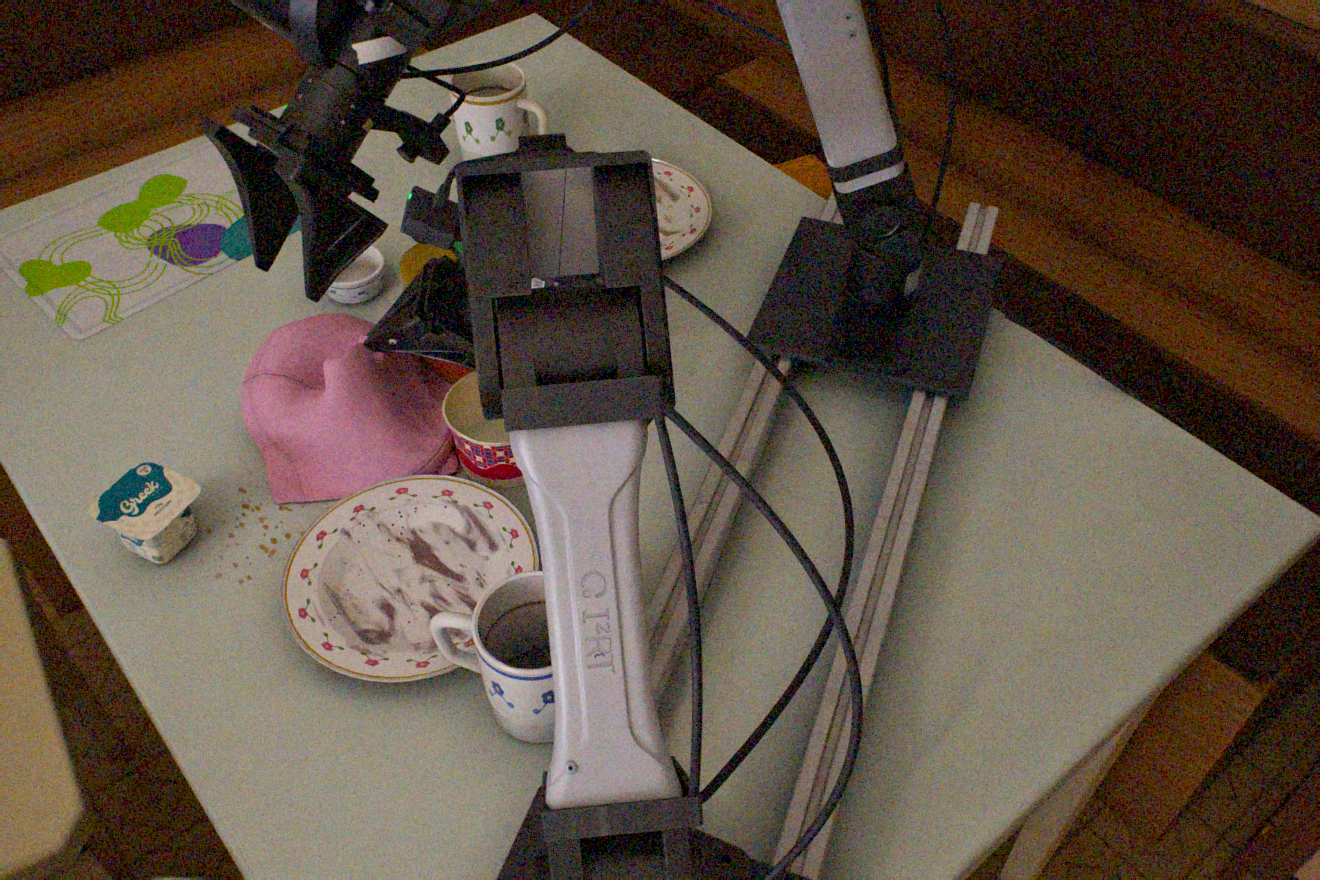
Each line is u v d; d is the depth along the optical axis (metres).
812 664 0.600
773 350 1.006
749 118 1.868
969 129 1.720
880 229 0.946
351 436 0.910
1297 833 1.305
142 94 1.788
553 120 1.319
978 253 1.097
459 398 0.950
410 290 0.901
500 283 0.541
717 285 1.120
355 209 0.837
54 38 1.622
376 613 0.853
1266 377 1.454
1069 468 0.960
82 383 1.024
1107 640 0.845
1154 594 0.873
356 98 0.819
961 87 1.651
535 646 0.825
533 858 0.695
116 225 1.179
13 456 0.964
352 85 0.816
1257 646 1.195
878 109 0.881
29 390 1.017
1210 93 1.360
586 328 0.540
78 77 1.712
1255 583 0.881
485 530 0.896
